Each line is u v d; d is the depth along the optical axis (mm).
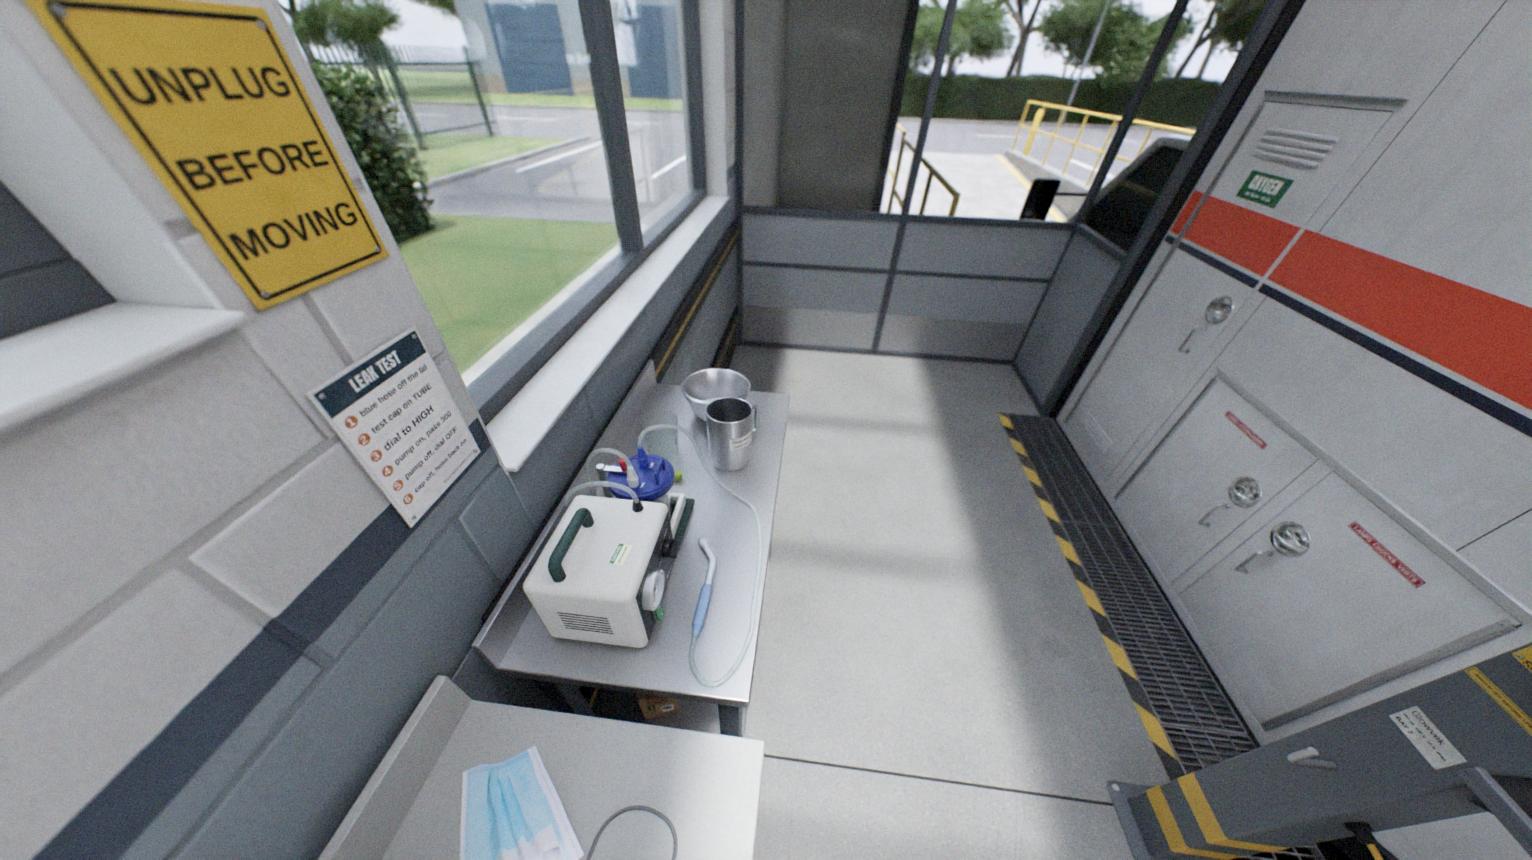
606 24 1208
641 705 1119
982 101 18804
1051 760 1405
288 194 430
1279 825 937
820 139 5242
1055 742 1442
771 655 1636
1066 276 2707
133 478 352
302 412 467
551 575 693
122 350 337
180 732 396
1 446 291
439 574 678
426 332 608
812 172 5471
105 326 365
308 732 508
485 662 810
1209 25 17783
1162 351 2011
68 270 374
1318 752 825
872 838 1254
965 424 2719
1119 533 2102
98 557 338
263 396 431
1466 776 655
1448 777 714
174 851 402
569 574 716
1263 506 1516
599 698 1228
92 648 340
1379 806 795
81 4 301
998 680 1585
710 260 2189
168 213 354
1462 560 1052
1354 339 1314
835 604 1795
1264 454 1531
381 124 5021
